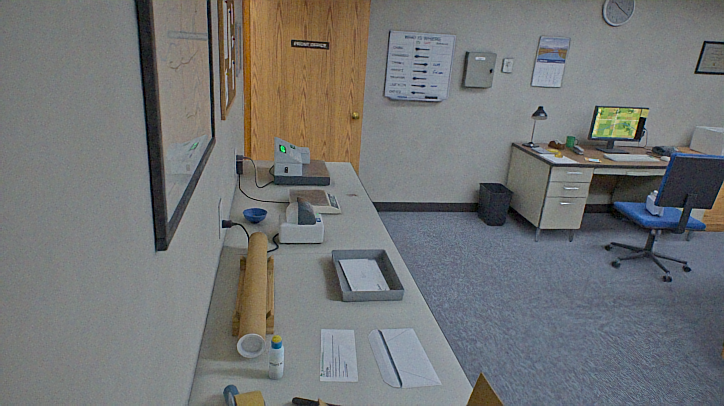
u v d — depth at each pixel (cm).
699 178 362.6
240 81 284.7
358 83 421.8
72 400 45.4
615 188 518.8
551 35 458.2
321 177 259.9
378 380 121.2
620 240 463.0
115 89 56.6
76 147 45.5
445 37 441.5
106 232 53.9
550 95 478.1
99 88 51.4
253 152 427.0
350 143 438.6
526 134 487.9
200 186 125.0
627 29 468.5
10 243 34.3
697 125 516.2
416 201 492.9
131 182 63.2
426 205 495.9
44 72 39.2
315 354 128.9
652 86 492.7
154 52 67.4
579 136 498.2
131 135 63.1
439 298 338.8
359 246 193.5
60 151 42.1
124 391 61.5
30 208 37.0
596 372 276.1
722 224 501.4
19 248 35.5
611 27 465.2
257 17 391.3
